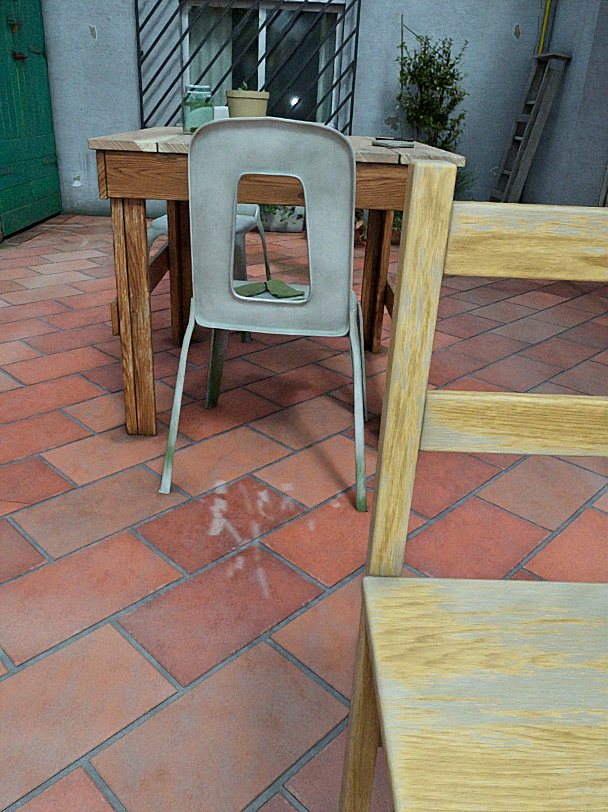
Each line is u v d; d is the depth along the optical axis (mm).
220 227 1388
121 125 5038
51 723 1023
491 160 5172
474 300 3449
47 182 4936
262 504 1609
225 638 1203
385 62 4878
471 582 667
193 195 1362
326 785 951
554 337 2945
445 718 516
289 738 1019
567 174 4460
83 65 4865
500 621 618
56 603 1264
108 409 2053
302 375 2385
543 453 626
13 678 1098
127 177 1591
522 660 575
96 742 997
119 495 1616
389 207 1627
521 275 555
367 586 655
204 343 2648
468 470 1808
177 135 1865
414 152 1644
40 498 1587
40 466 1722
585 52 4226
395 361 577
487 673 560
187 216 2473
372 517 666
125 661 1142
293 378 2355
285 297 1729
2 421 1947
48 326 2751
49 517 1519
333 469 1779
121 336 1780
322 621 1253
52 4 4702
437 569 1412
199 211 1380
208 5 4817
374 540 657
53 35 4782
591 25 4155
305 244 4619
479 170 5202
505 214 533
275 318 1500
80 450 1810
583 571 1428
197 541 1463
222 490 1659
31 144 4607
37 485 1639
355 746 779
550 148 4739
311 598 1311
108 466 1739
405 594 646
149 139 1630
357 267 4033
